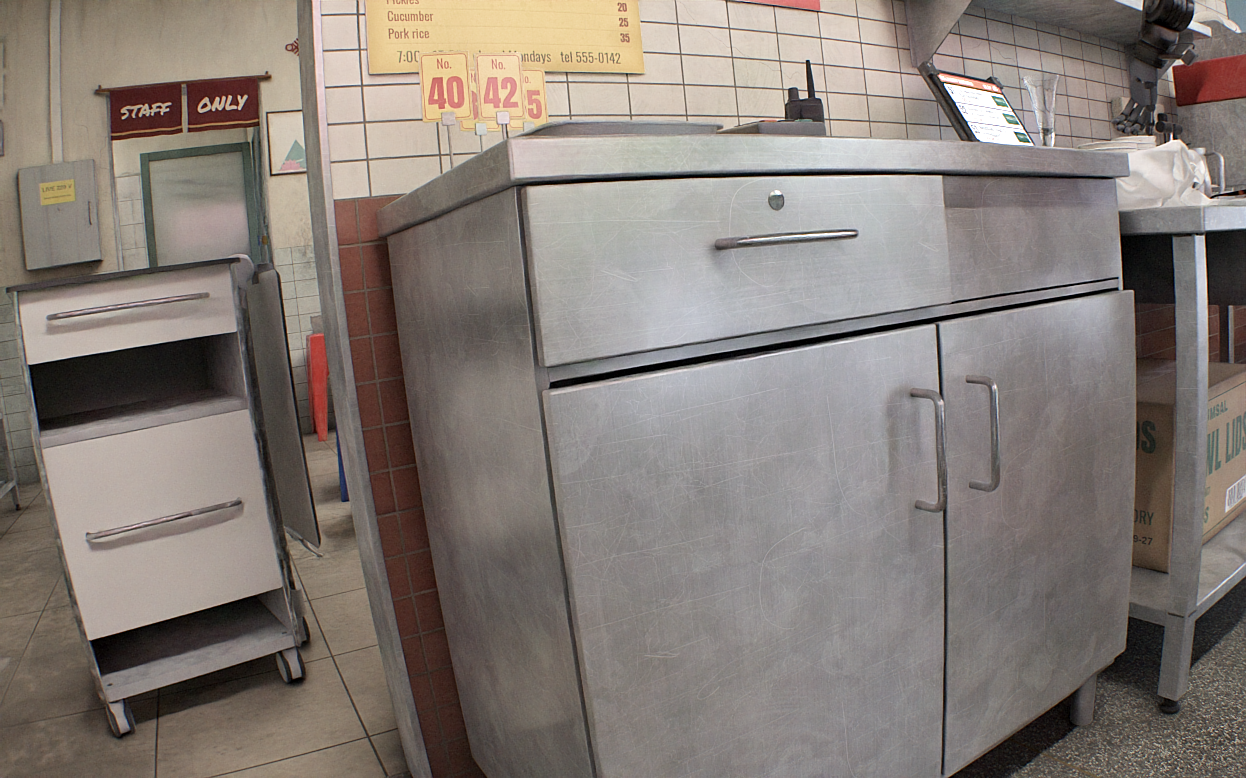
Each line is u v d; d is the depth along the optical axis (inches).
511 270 25.85
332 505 118.18
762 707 30.21
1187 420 42.90
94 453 50.67
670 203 26.66
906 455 33.22
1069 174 38.63
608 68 47.18
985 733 38.20
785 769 31.13
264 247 194.73
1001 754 45.22
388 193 41.33
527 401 26.34
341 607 78.29
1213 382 54.03
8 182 143.50
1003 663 38.34
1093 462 41.22
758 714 30.14
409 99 41.45
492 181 25.12
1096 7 64.05
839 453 31.24
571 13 45.66
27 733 51.14
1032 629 39.44
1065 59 71.80
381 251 41.39
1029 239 37.99
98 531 50.83
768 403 29.28
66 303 48.98
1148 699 47.66
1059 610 40.69
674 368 27.45
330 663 65.66
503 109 38.12
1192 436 42.73
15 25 139.79
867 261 31.36
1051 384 38.50
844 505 31.58
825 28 55.83
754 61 52.81
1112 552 43.26
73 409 61.14
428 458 39.37
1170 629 45.00
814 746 31.86
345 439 44.14
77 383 61.34
